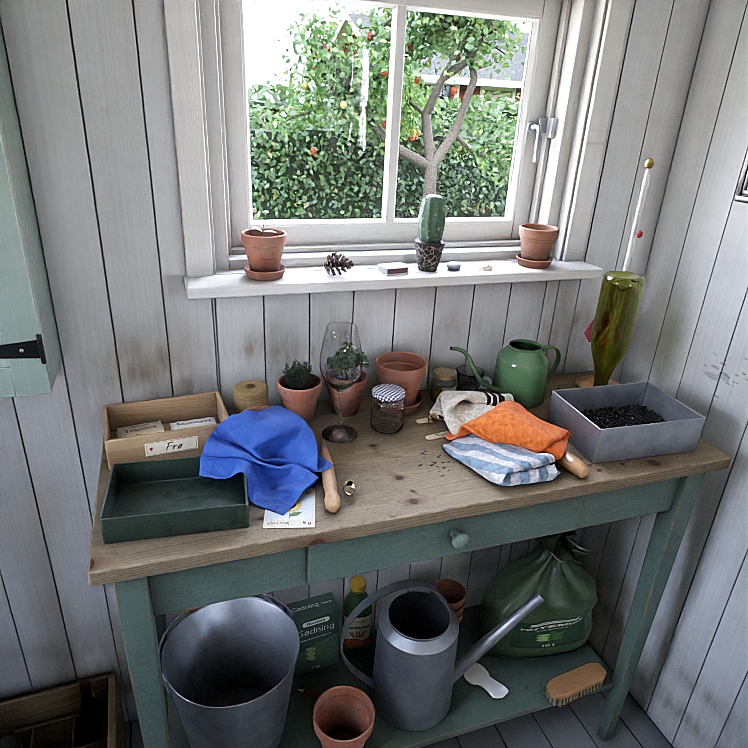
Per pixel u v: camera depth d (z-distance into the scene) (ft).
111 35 3.134
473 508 3.343
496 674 4.956
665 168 4.582
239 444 3.444
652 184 4.603
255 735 3.950
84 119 3.248
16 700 4.549
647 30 4.078
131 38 3.167
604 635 5.882
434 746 5.056
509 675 4.953
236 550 2.936
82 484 4.106
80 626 4.573
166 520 2.924
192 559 2.874
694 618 4.795
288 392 3.904
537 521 3.709
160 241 3.627
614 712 5.011
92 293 3.623
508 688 4.842
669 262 4.690
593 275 4.435
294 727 4.457
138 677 3.178
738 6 3.951
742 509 4.285
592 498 3.835
